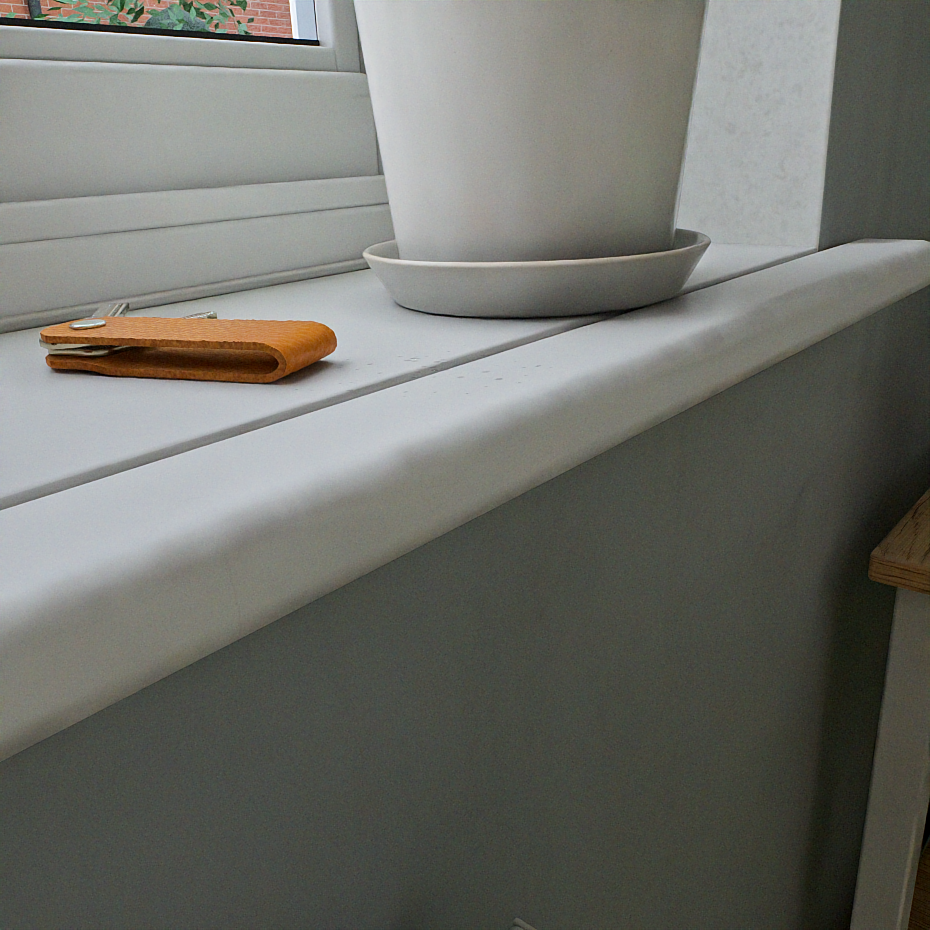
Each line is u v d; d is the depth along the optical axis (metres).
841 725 0.667
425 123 0.283
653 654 0.383
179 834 0.203
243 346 0.223
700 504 0.391
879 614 0.694
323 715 0.232
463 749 0.285
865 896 0.619
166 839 0.200
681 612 0.397
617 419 0.230
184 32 0.387
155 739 0.193
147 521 0.143
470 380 0.220
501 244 0.288
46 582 0.125
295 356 0.225
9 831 0.171
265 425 0.199
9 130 0.321
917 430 0.674
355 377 0.228
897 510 0.674
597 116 0.271
